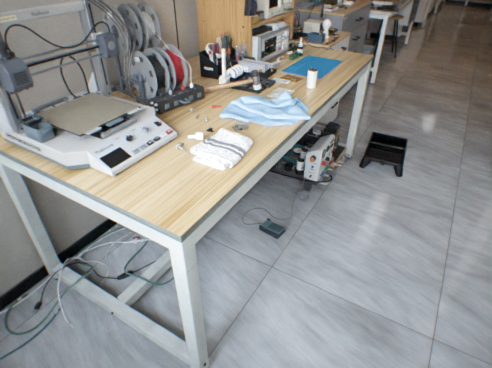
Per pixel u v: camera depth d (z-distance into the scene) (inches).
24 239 58.72
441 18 288.42
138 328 52.95
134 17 54.95
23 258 59.62
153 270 61.56
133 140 43.81
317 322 57.60
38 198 58.72
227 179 40.43
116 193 37.97
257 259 68.84
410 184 90.43
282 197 85.28
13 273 58.80
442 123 120.95
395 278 65.24
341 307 60.00
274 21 80.82
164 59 56.32
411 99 138.71
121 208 35.95
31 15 40.27
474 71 170.65
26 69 37.85
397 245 72.33
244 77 69.54
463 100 138.91
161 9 69.51
